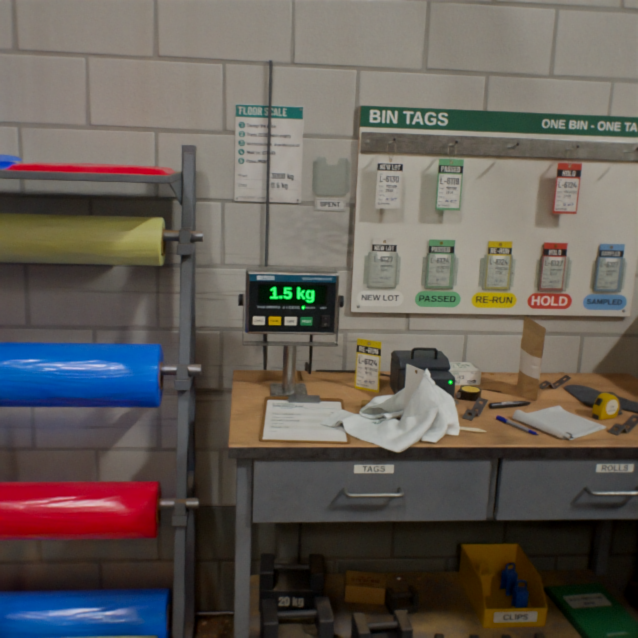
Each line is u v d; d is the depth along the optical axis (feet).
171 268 7.475
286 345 6.906
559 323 7.965
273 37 7.080
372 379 7.113
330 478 5.860
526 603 7.578
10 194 7.190
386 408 6.396
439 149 7.361
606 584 8.198
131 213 7.321
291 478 5.831
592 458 6.022
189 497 7.010
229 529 8.148
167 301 7.543
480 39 7.252
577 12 7.277
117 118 7.117
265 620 6.623
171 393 7.761
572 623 7.432
